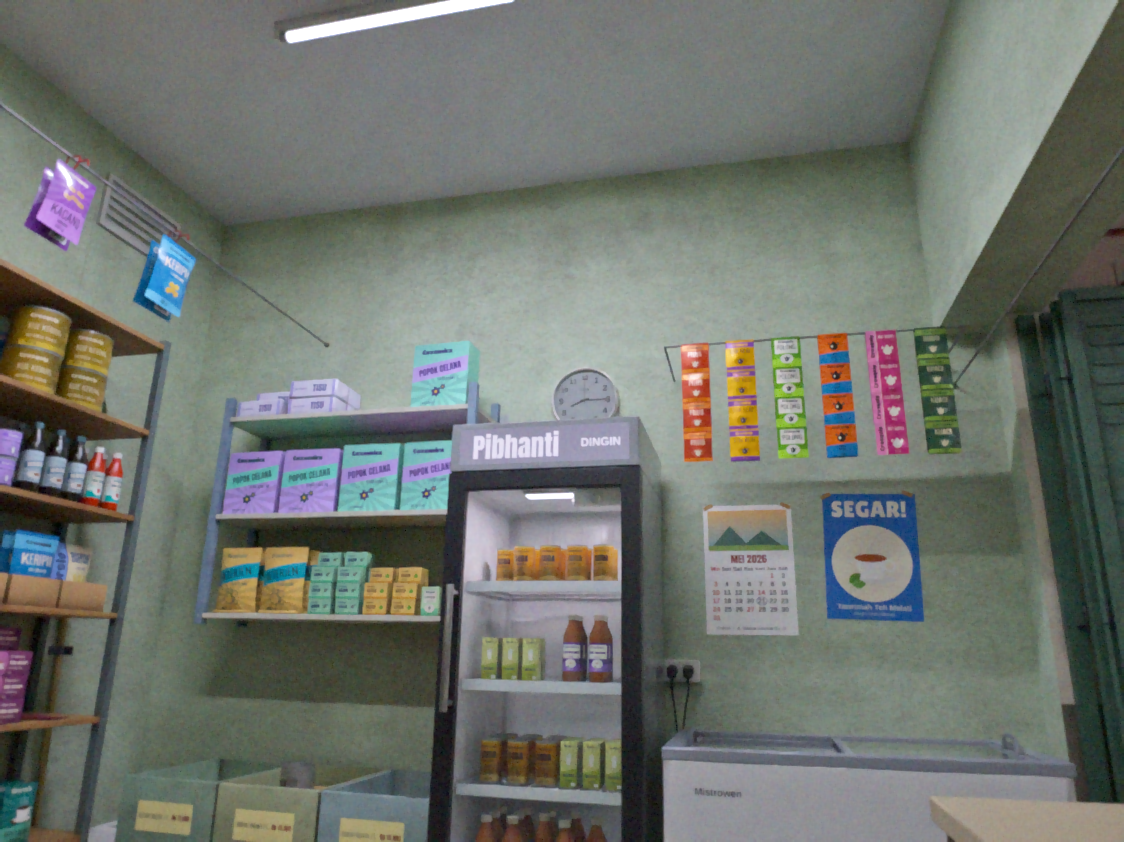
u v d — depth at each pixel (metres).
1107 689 2.123
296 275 3.477
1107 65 1.469
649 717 2.162
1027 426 2.433
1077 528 2.258
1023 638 2.400
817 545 2.625
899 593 2.521
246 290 3.521
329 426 3.031
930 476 2.601
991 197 2.044
